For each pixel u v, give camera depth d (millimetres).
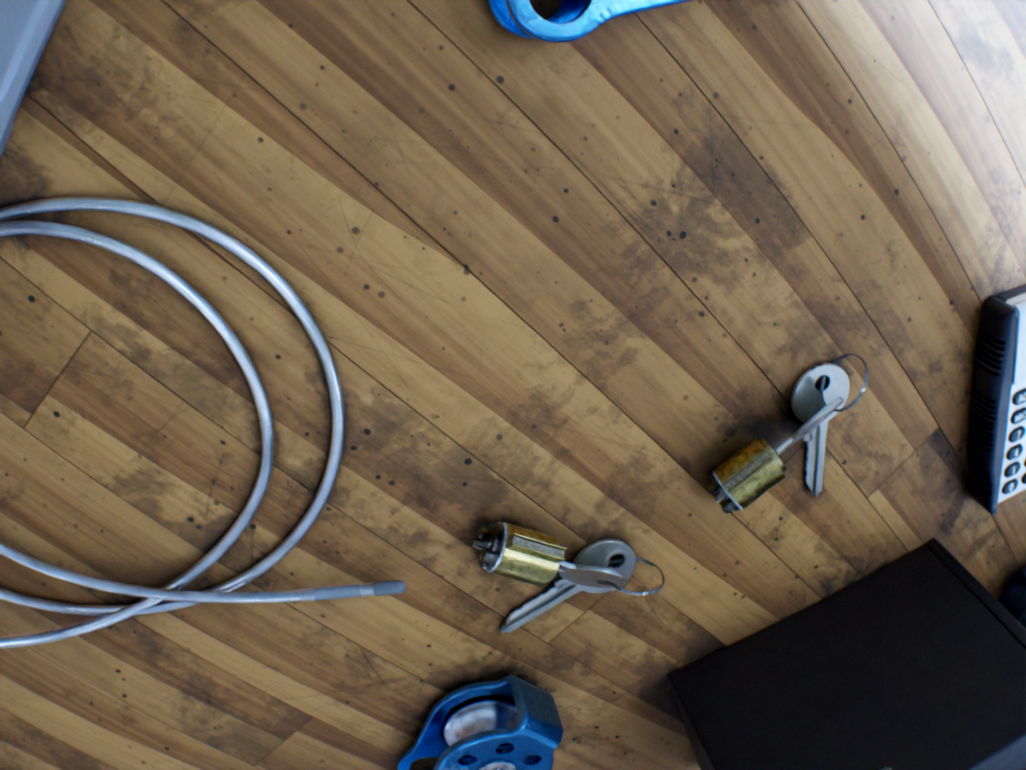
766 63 228
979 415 305
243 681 290
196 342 229
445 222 231
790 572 326
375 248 229
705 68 226
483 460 268
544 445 271
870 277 270
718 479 277
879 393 294
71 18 181
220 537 260
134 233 211
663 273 252
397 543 276
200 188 210
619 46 218
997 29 237
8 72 171
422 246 232
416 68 209
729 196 245
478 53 211
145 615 268
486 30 209
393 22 202
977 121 252
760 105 234
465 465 268
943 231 269
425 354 247
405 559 279
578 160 231
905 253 269
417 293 238
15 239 203
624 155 233
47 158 196
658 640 326
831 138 244
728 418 283
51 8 170
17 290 209
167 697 287
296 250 225
